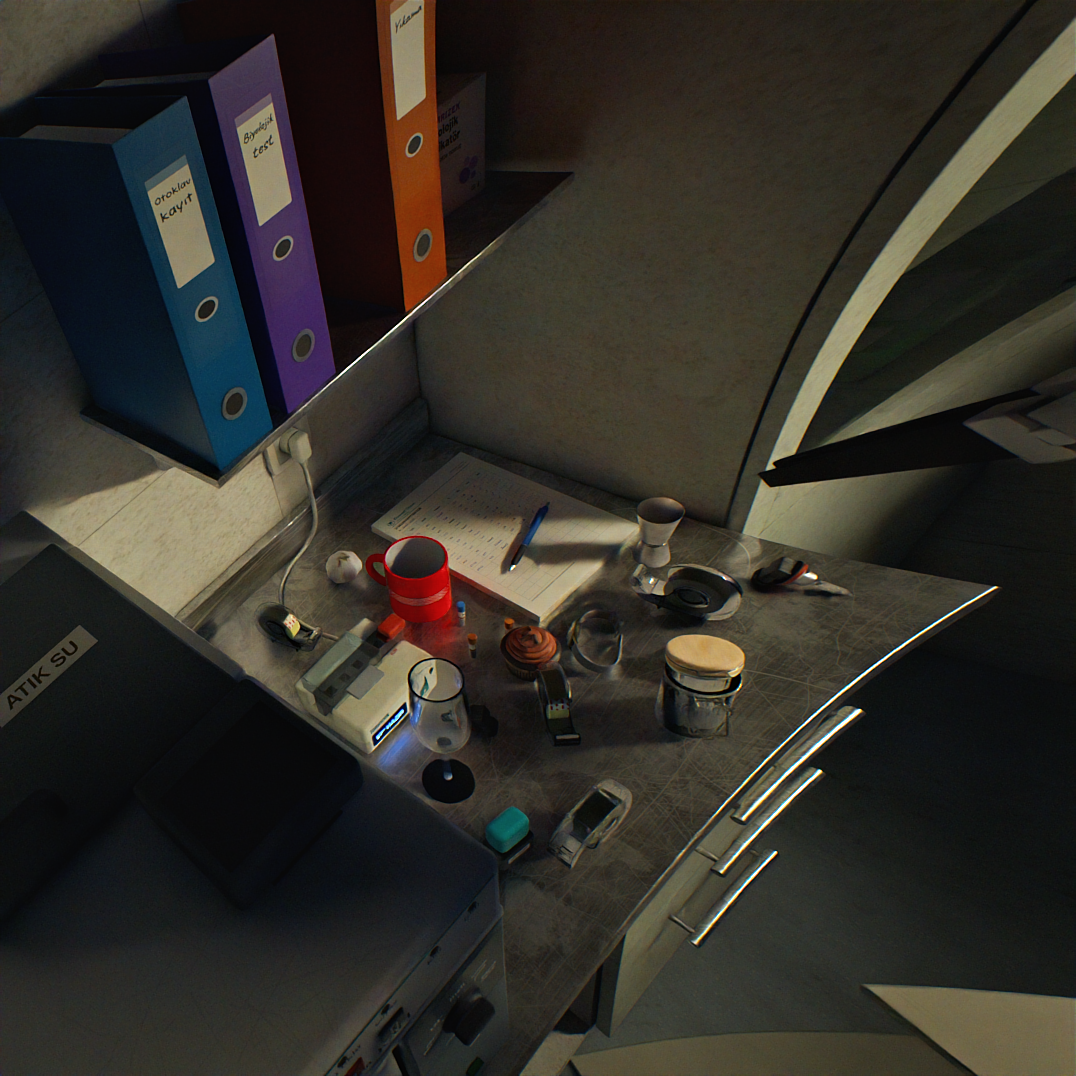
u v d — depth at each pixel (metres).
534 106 0.843
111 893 0.524
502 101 0.863
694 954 1.452
